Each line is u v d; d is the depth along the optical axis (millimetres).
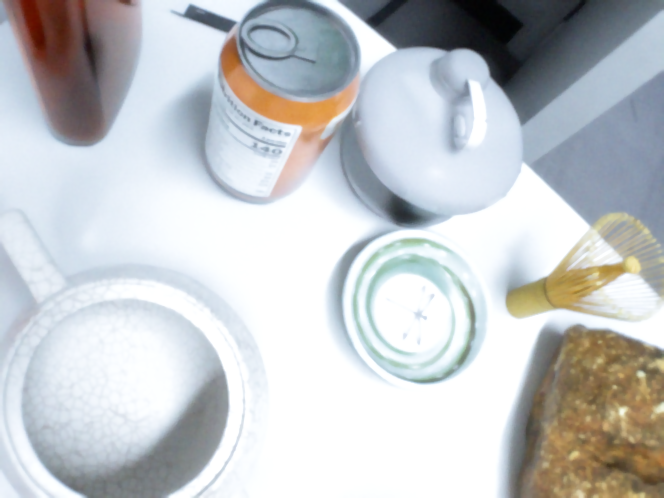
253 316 289
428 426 298
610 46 431
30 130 282
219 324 203
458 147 264
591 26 692
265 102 211
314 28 224
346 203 328
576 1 1248
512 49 1484
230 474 188
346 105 227
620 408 261
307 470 270
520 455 309
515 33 1446
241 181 276
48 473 167
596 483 248
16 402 171
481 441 304
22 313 197
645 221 1457
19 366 175
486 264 345
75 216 276
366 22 1231
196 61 329
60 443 229
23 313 196
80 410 239
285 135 225
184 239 291
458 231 347
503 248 354
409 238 310
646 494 239
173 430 251
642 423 255
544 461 271
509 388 321
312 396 284
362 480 277
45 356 237
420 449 292
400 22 1402
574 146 1456
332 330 300
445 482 290
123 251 278
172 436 250
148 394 253
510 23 1431
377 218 331
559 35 1127
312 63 217
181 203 297
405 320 306
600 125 1526
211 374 265
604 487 246
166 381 258
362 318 295
